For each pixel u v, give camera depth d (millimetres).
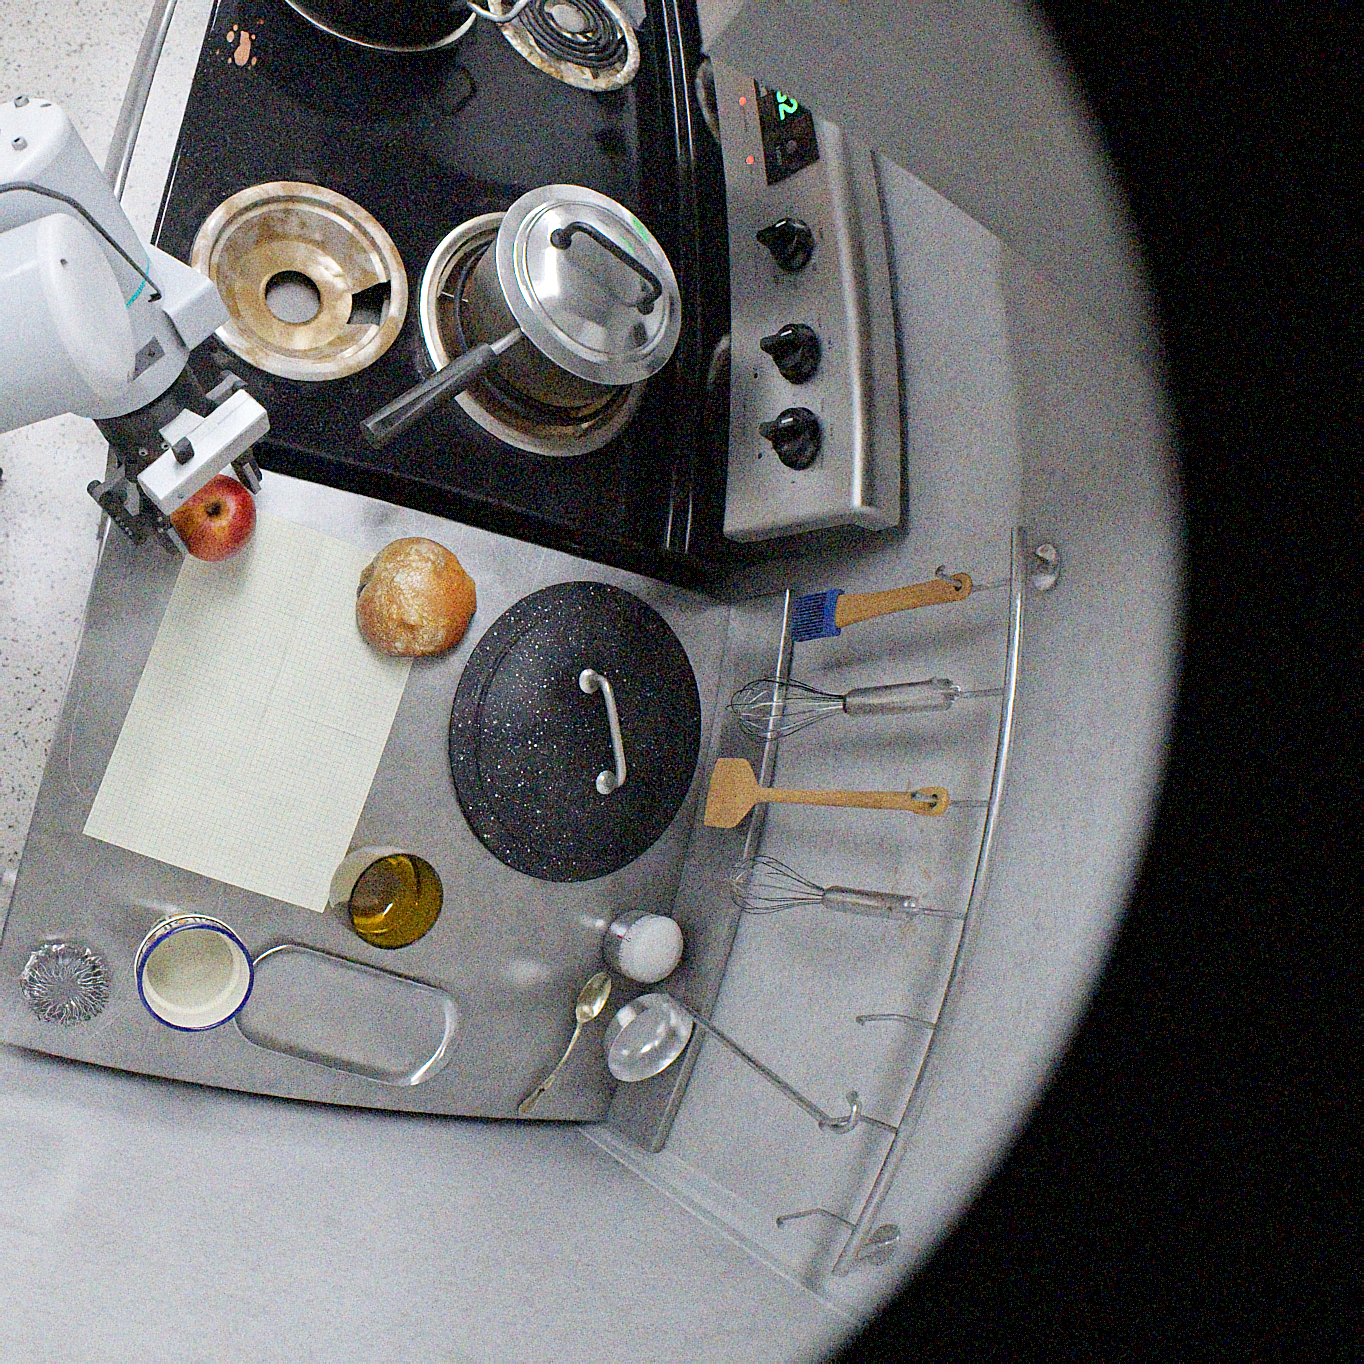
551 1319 403
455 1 831
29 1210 510
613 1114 743
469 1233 540
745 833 711
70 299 472
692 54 893
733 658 809
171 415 670
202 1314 411
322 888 798
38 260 473
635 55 937
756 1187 511
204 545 786
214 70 922
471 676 816
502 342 757
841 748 626
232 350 870
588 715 787
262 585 839
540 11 932
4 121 538
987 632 472
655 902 791
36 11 1950
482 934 790
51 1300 405
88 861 802
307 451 860
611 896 793
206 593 838
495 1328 398
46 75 1921
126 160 954
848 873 568
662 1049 692
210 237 886
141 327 605
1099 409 365
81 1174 581
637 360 753
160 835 805
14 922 793
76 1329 379
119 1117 706
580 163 912
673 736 795
